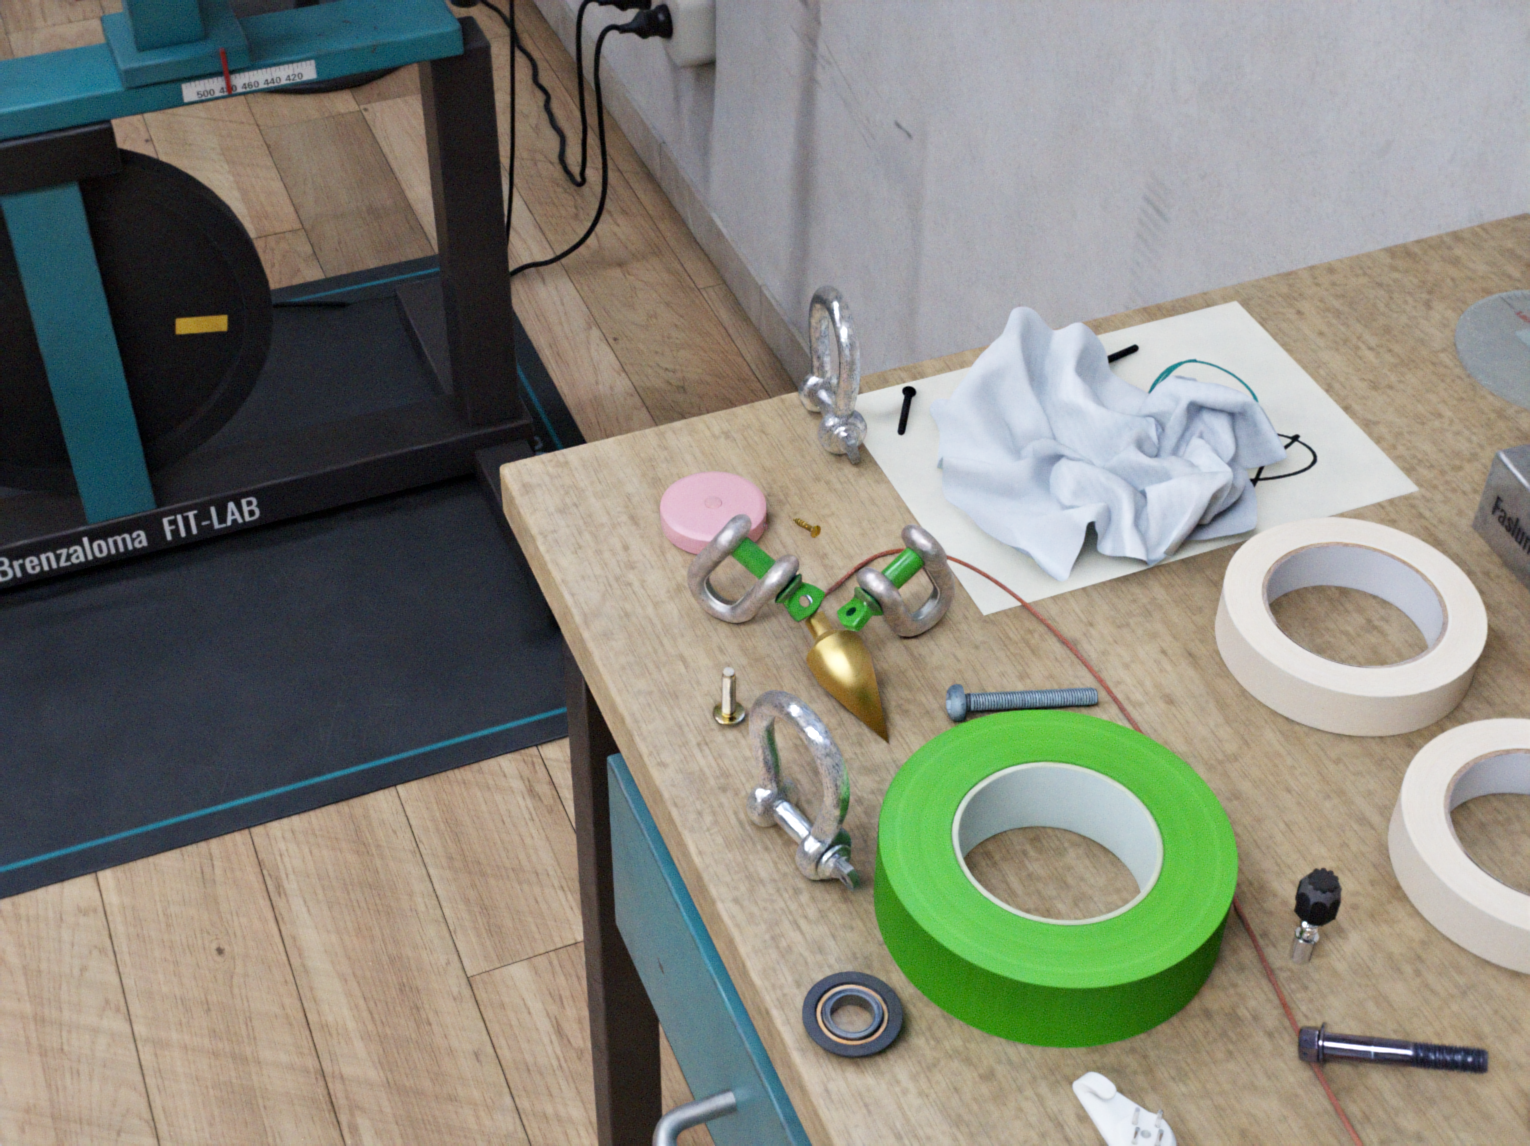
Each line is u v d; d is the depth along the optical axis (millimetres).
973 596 967
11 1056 1785
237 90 1897
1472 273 1162
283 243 2673
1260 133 1452
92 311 1993
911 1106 769
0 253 1949
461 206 2087
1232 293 1145
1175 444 1020
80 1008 1822
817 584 972
